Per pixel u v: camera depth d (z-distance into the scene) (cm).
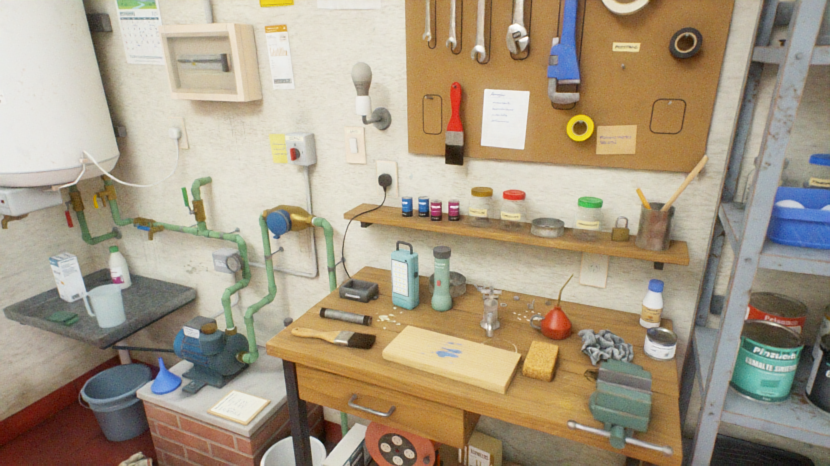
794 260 85.8
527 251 144.4
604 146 124.4
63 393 231.0
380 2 137.5
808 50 75.7
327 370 118.5
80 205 203.0
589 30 117.5
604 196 130.5
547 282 145.0
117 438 210.7
